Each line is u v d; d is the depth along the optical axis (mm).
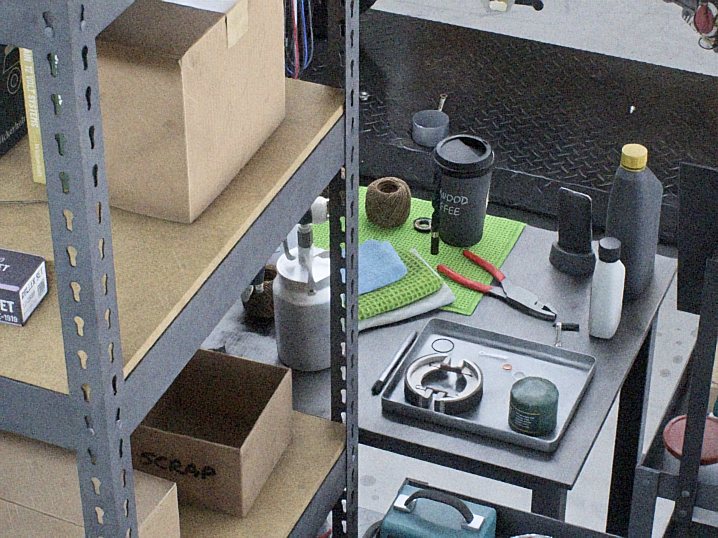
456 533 2384
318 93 2213
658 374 4037
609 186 4290
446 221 2901
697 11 4201
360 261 2827
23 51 1967
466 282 2829
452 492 2485
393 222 2951
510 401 2552
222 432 2484
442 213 2899
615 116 4542
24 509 2155
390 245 2862
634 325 2763
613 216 2742
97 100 1614
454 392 2635
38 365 1796
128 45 1893
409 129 4492
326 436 2484
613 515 3144
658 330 4164
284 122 2160
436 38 4858
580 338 2738
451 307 2796
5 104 2080
